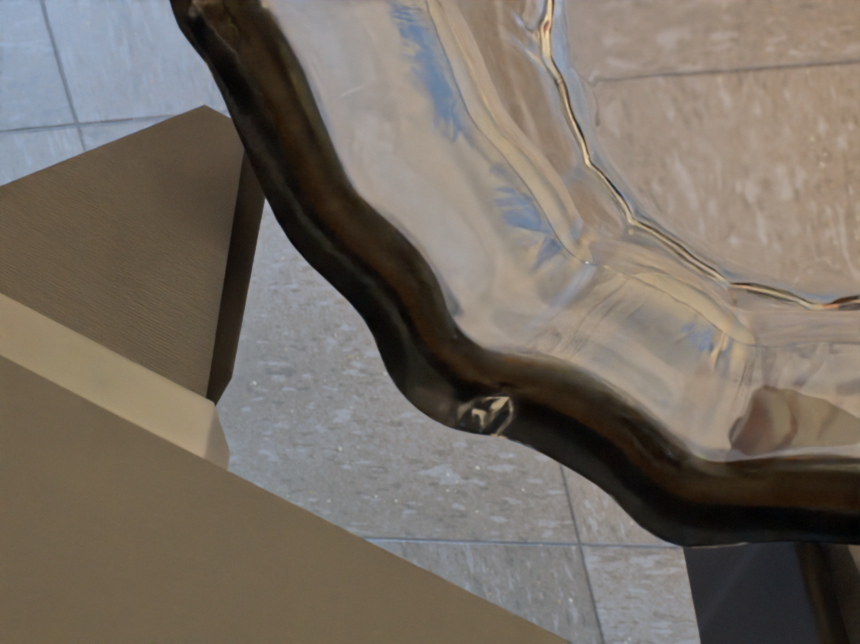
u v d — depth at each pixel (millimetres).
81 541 67
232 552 71
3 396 71
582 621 1605
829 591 125
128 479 71
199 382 101
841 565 127
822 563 128
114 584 66
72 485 69
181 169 126
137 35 1591
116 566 66
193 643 65
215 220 121
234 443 1697
